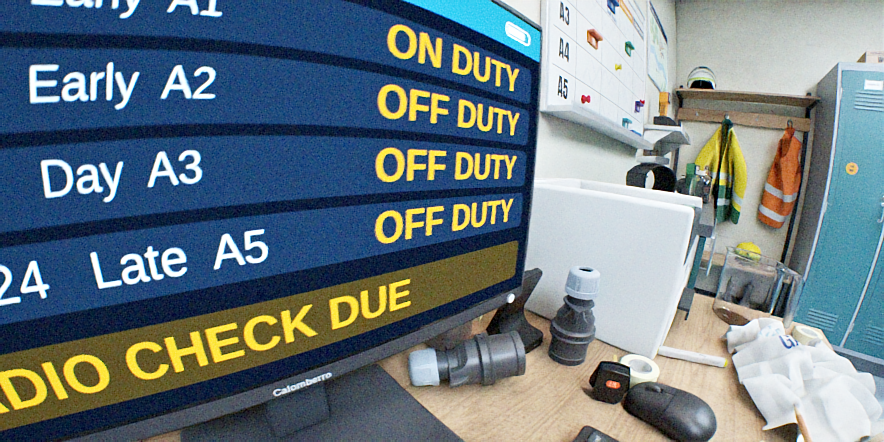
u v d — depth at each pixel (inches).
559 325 15.32
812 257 47.51
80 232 3.57
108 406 4.03
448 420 11.49
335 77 6.55
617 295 16.21
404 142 8.29
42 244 3.08
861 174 37.35
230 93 5.10
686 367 14.01
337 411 10.81
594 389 12.35
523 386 13.65
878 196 34.93
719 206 72.87
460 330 16.84
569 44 27.85
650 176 66.68
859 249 38.83
